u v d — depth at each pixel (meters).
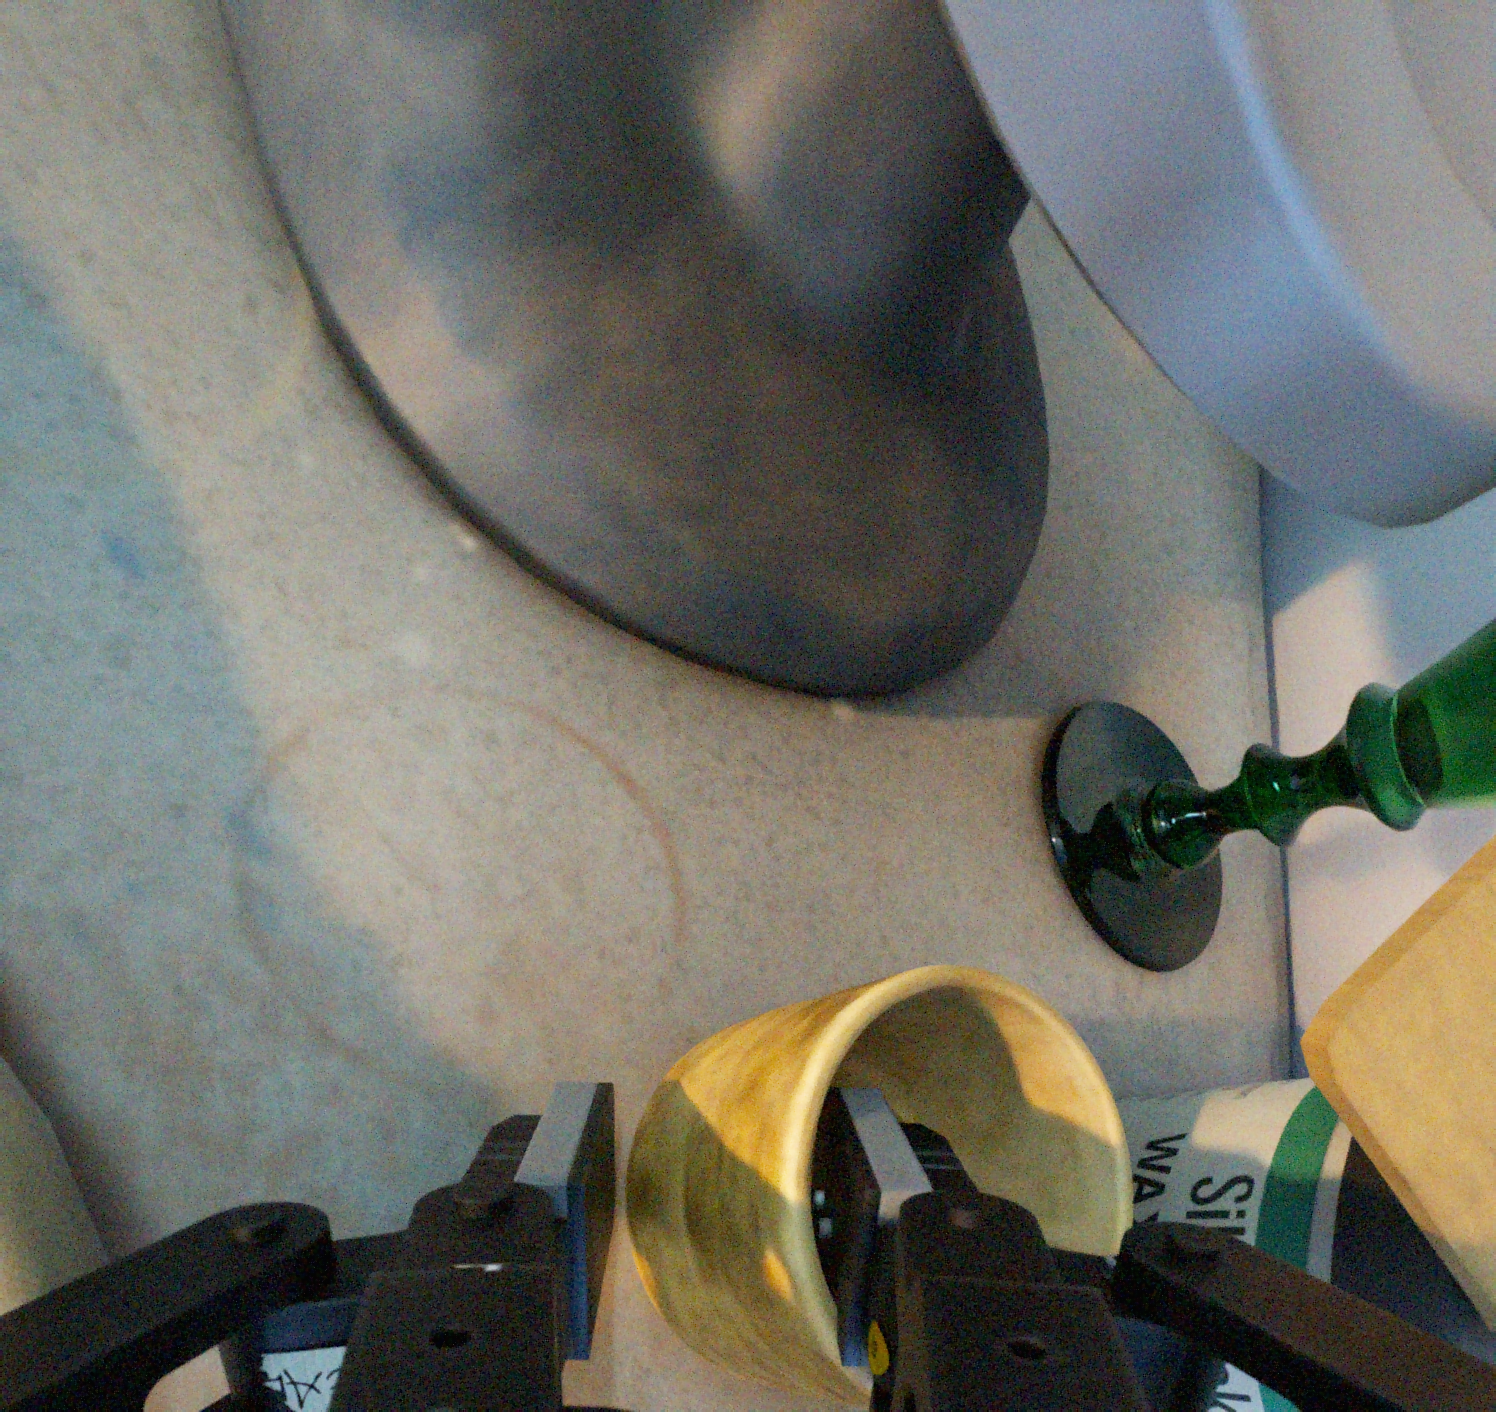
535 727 0.138
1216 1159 0.153
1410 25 0.072
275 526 0.118
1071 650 0.207
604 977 0.144
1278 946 0.252
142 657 0.110
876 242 0.120
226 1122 0.117
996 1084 0.147
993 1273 0.078
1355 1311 0.072
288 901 0.121
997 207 0.121
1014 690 0.195
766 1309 0.116
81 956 0.108
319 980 0.123
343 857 0.124
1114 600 0.218
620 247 0.116
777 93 0.111
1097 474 0.217
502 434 0.120
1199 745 0.235
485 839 0.135
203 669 0.114
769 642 0.147
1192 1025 0.226
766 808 0.160
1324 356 0.076
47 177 0.105
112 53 0.109
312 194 0.111
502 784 0.136
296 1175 0.122
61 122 0.106
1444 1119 0.100
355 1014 0.125
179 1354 0.071
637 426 0.123
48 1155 0.094
